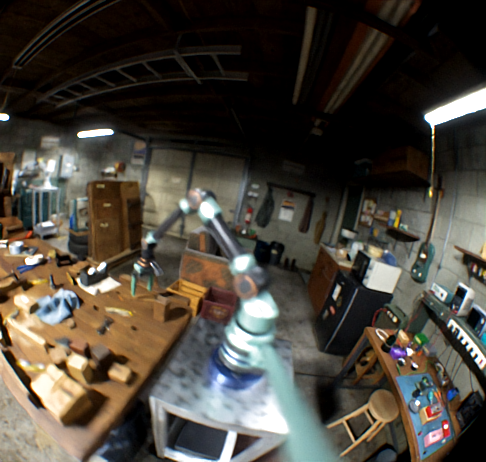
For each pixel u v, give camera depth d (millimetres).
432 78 382
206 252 2456
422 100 687
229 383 450
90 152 4649
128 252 3276
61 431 202
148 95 2212
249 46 1083
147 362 520
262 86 1763
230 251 486
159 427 456
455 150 593
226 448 678
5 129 1973
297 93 1167
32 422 460
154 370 534
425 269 985
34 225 3008
